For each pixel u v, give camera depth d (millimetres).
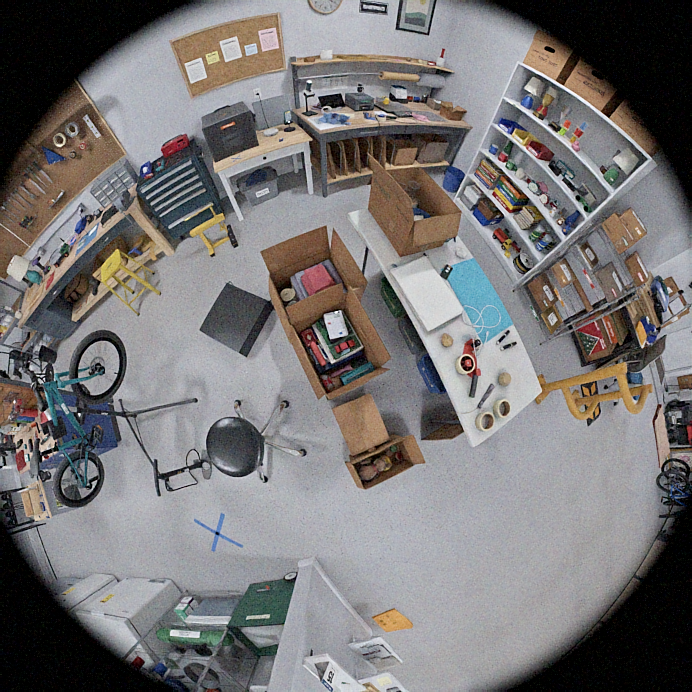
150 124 1016
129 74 497
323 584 1319
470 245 2243
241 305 1847
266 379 1889
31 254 998
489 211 1965
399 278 1249
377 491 1693
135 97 693
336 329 1344
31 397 773
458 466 1734
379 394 1875
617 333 1404
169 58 563
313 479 1713
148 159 1340
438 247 1350
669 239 463
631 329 1124
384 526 1616
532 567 1366
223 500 1636
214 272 2118
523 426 1803
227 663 553
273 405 1843
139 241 1972
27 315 1082
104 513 1436
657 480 1356
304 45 903
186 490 1633
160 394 1831
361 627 1186
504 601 1260
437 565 1492
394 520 1629
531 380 1163
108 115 668
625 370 840
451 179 2244
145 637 539
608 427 1746
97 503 1456
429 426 1817
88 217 1347
